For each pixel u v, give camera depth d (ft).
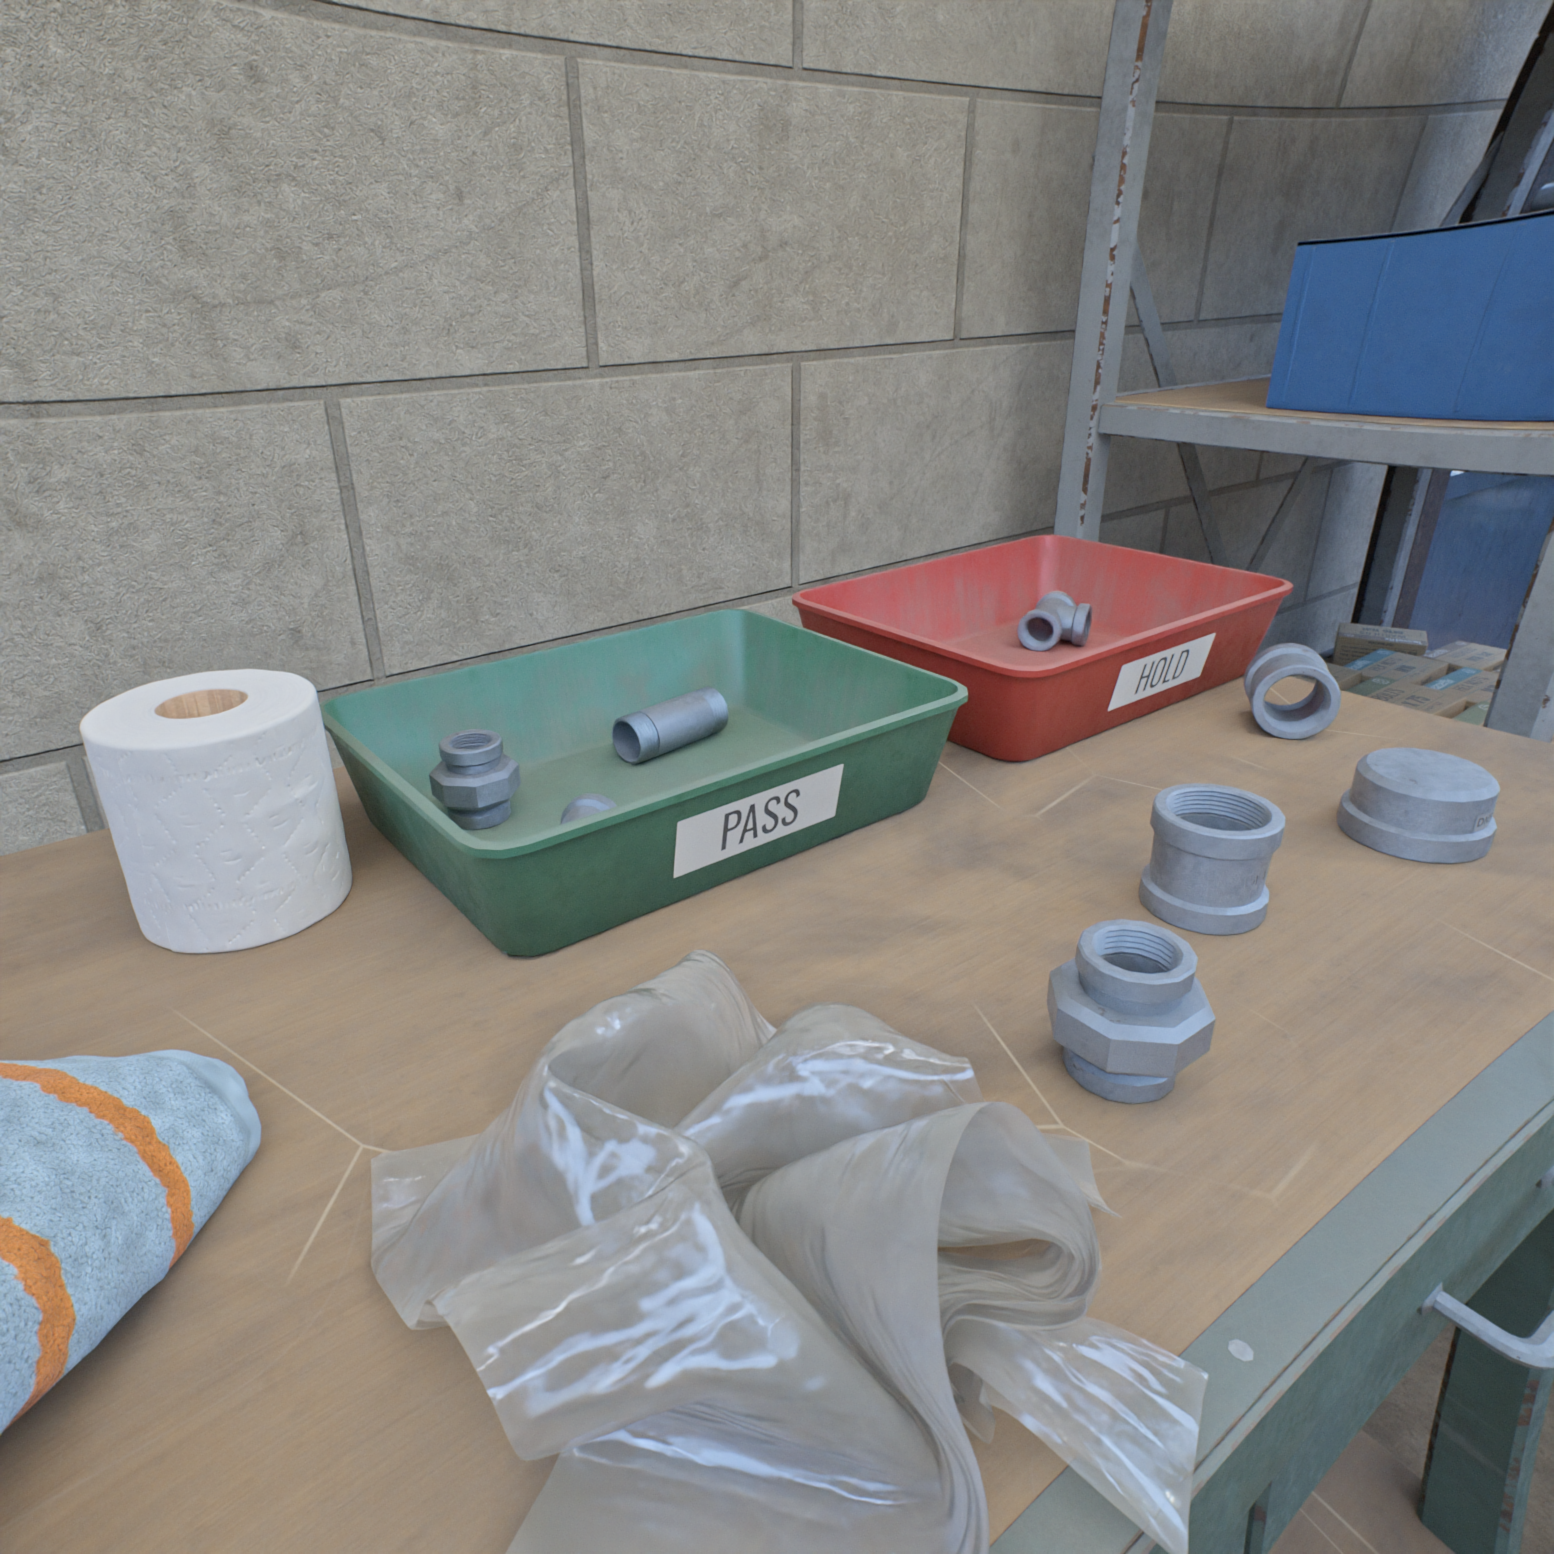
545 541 2.844
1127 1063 1.338
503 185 2.491
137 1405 1.060
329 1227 1.237
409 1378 1.067
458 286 2.502
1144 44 3.008
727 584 3.257
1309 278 2.977
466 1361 1.082
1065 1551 0.922
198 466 2.300
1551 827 2.050
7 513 2.132
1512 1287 2.560
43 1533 0.981
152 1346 1.112
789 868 1.955
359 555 2.564
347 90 2.249
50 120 2.010
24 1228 1.004
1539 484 7.182
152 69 2.067
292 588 2.497
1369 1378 1.662
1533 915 1.781
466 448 2.637
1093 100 3.521
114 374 2.161
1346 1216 1.227
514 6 2.390
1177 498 4.553
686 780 2.275
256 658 2.499
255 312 2.272
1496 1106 1.386
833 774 1.933
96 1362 1.102
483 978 1.667
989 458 3.776
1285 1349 1.082
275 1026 1.571
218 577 2.394
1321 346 2.996
